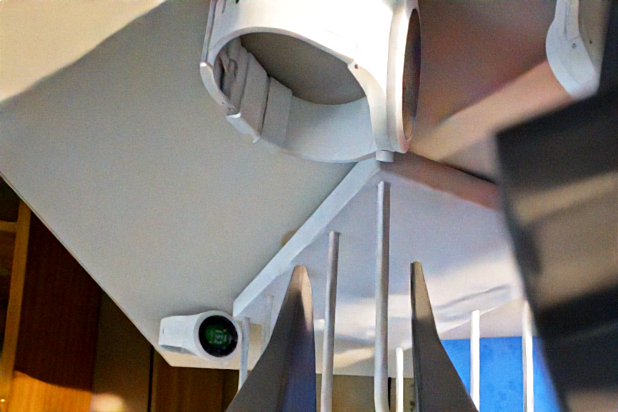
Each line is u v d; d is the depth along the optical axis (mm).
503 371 573
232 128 279
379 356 268
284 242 387
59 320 1193
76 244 403
